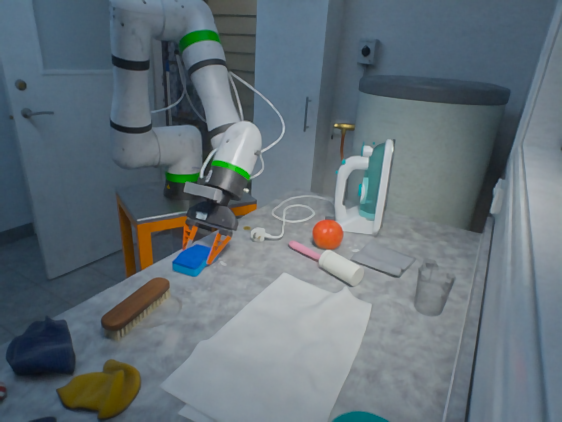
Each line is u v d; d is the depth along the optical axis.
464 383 0.531
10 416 0.507
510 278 0.361
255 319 0.713
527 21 1.439
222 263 0.906
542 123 0.854
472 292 0.769
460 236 1.134
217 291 0.799
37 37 1.893
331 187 2.099
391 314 0.762
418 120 1.211
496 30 1.497
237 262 0.915
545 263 0.337
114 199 2.528
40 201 2.119
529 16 1.432
